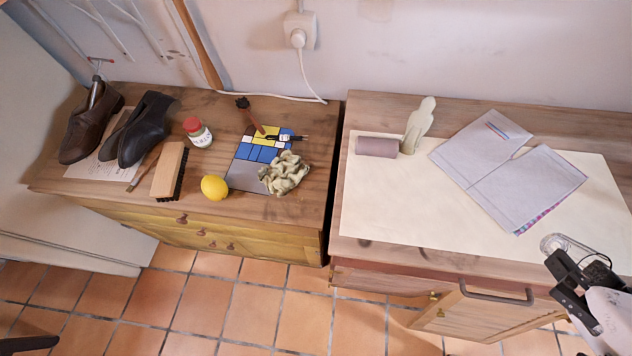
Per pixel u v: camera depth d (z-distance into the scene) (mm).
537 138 655
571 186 580
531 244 524
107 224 1045
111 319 1228
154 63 808
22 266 1358
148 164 693
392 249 526
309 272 1312
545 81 670
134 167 696
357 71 726
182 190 660
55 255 862
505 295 752
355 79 752
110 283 1307
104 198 654
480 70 669
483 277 549
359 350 1145
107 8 666
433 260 514
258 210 628
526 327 908
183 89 845
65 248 903
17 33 701
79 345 1178
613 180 591
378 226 549
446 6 549
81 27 729
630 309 252
